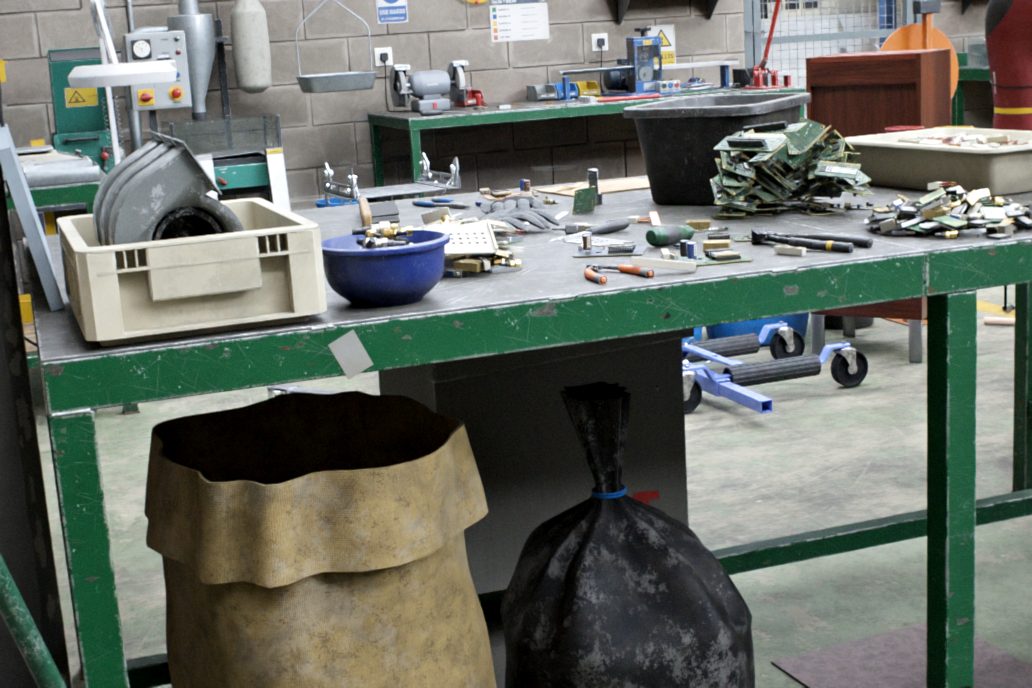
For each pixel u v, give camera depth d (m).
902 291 1.967
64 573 3.486
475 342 1.778
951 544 2.071
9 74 6.430
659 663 2.074
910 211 2.101
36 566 2.408
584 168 7.405
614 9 7.305
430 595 1.900
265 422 2.197
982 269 2.004
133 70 2.330
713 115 2.490
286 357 1.704
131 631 3.110
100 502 1.663
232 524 1.791
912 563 3.214
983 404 4.446
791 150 2.409
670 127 2.555
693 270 1.902
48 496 4.111
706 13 7.475
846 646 2.804
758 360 5.199
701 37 7.488
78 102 6.039
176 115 6.699
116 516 3.895
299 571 1.792
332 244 1.862
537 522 2.672
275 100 6.835
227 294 1.697
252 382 1.696
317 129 6.925
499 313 1.782
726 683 2.111
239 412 2.158
